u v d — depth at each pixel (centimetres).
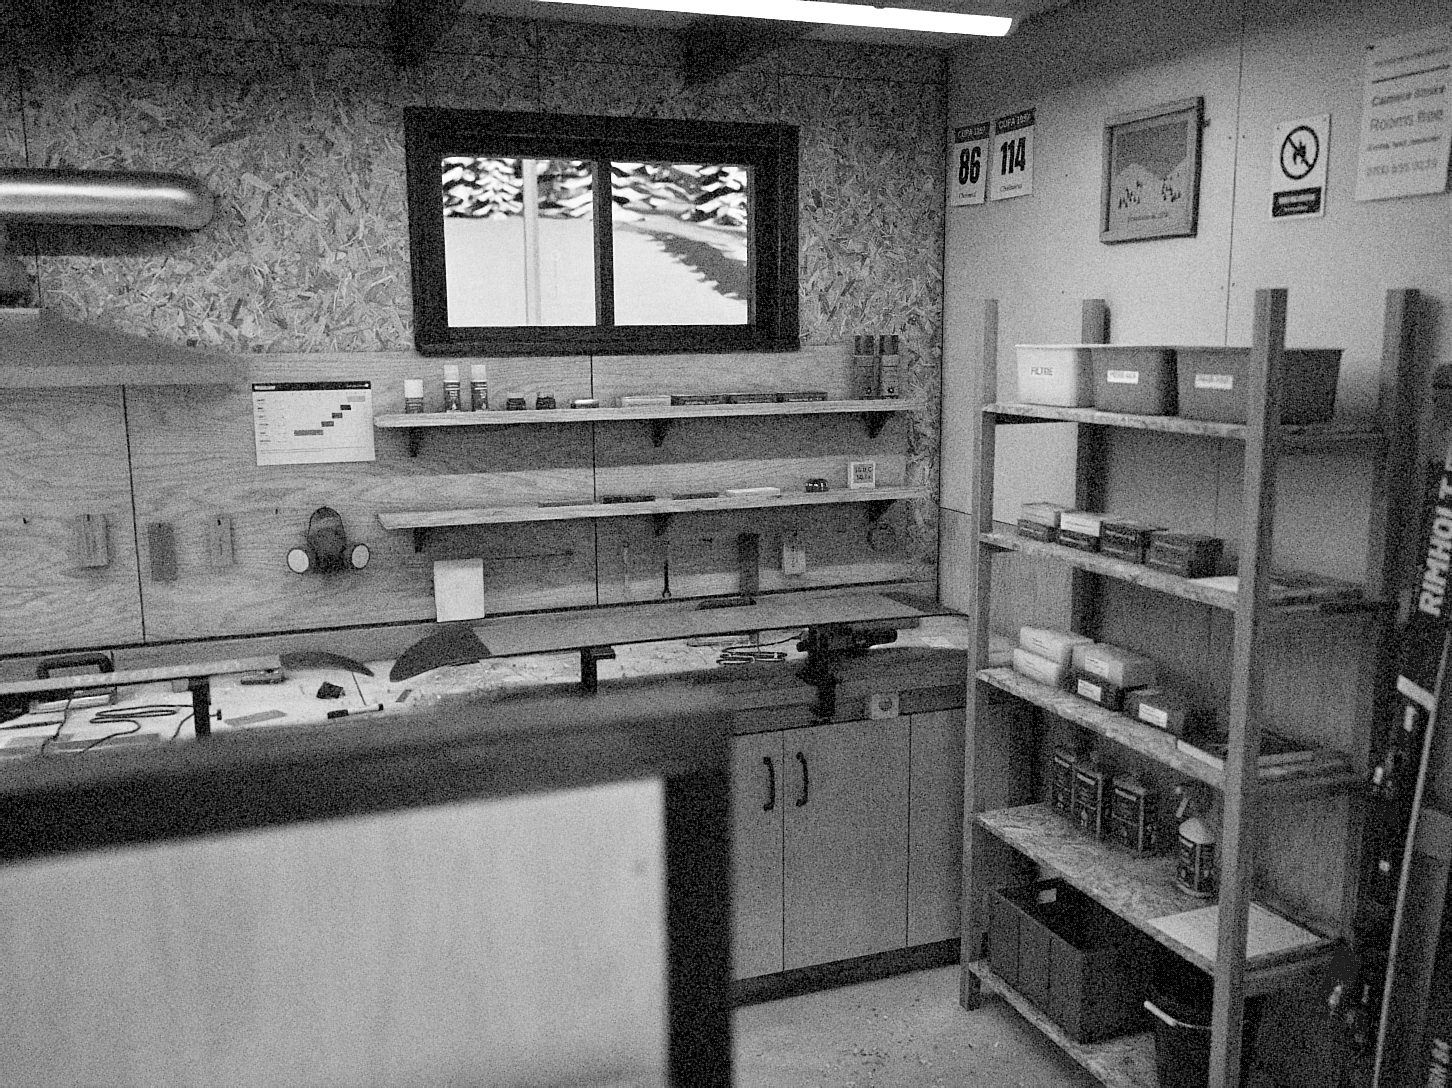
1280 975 261.0
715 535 393.2
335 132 340.8
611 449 377.8
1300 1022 289.2
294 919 93.9
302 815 93.0
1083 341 335.0
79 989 89.5
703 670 348.9
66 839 87.7
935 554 423.1
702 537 391.8
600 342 369.3
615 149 374.4
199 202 317.4
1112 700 298.2
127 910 89.8
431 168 357.6
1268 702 291.8
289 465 347.5
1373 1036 241.8
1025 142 363.2
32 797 86.6
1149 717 287.2
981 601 332.9
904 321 406.5
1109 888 296.0
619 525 382.2
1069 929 351.5
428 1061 99.1
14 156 316.4
